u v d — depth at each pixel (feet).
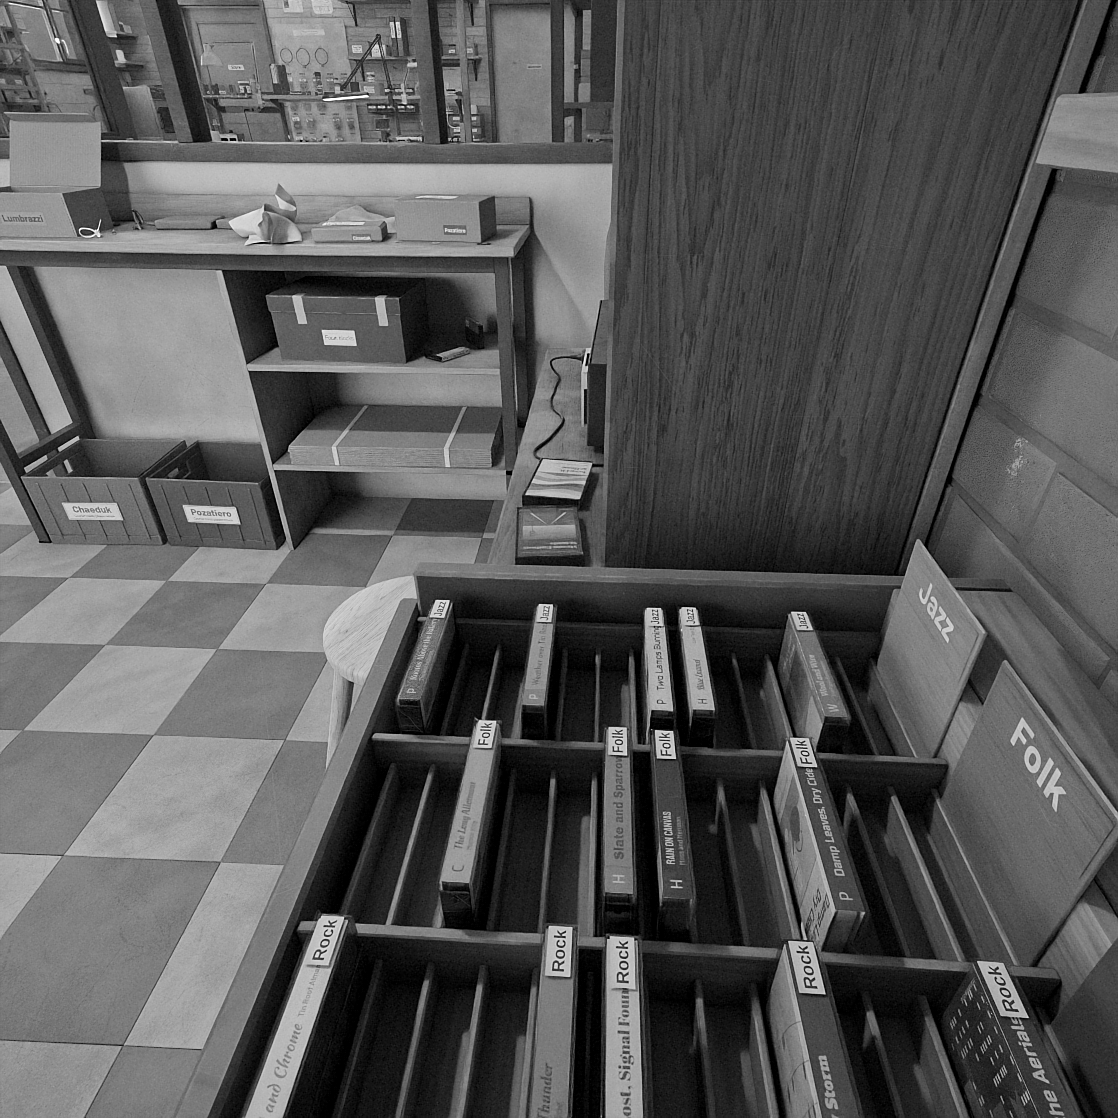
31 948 3.880
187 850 4.369
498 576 1.711
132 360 7.615
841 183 1.600
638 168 1.607
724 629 1.732
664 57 1.494
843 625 1.722
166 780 4.825
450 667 1.678
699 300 1.755
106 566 7.101
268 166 6.506
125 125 9.393
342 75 24.895
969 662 1.293
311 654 5.930
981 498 1.837
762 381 1.857
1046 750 1.069
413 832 1.329
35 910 4.060
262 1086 0.863
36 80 19.587
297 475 7.365
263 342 6.567
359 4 23.867
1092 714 1.306
